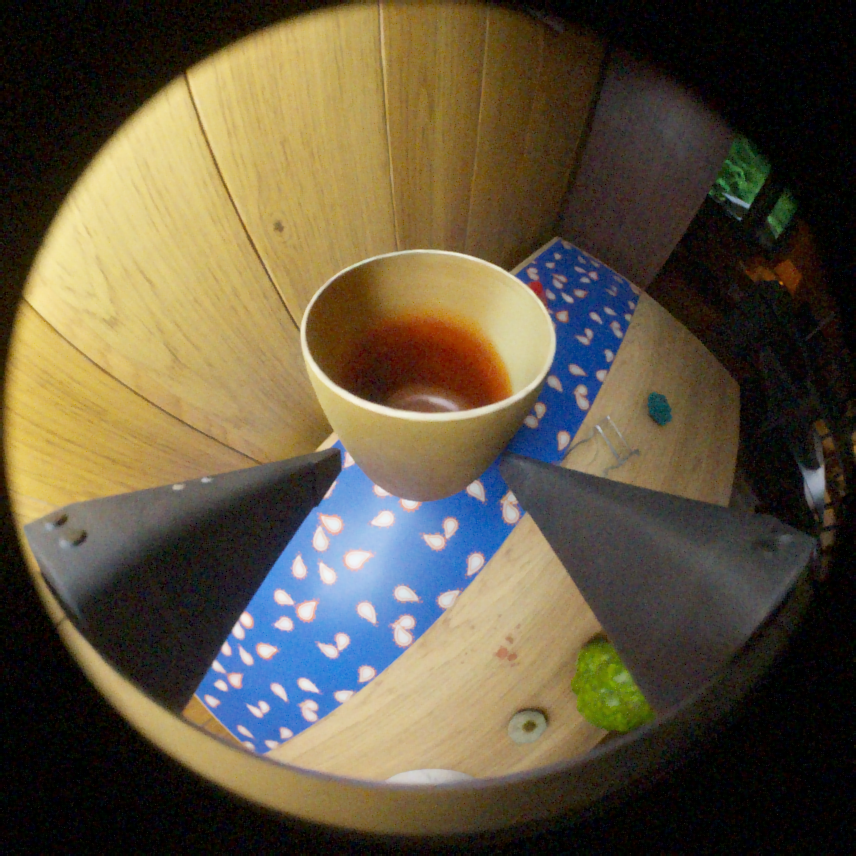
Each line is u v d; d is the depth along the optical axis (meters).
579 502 0.051
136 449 0.136
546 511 0.067
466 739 0.187
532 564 0.282
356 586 0.271
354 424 0.068
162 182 0.057
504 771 0.153
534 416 0.350
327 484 0.089
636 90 0.135
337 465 0.101
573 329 0.411
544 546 0.289
